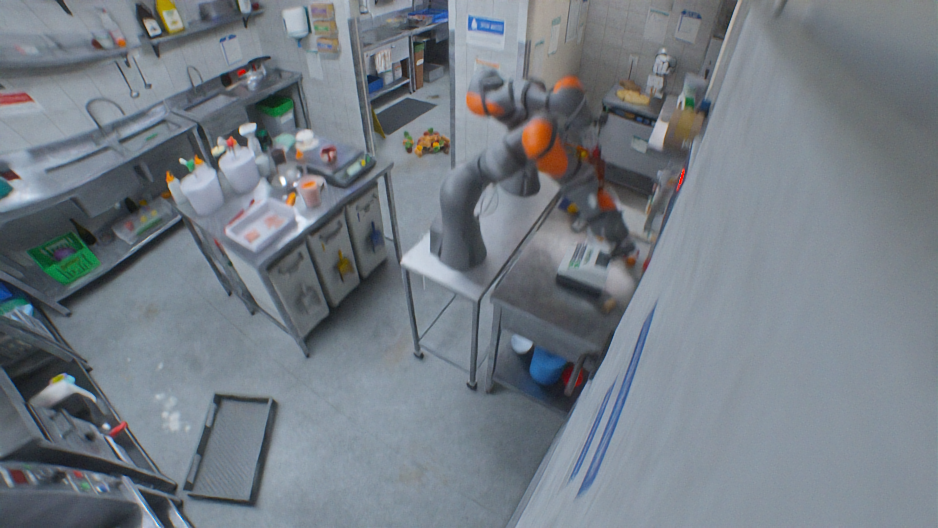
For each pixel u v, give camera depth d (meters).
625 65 3.509
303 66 3.573
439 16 5.183
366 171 2.275
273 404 2.100
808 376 0.101
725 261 0.258
